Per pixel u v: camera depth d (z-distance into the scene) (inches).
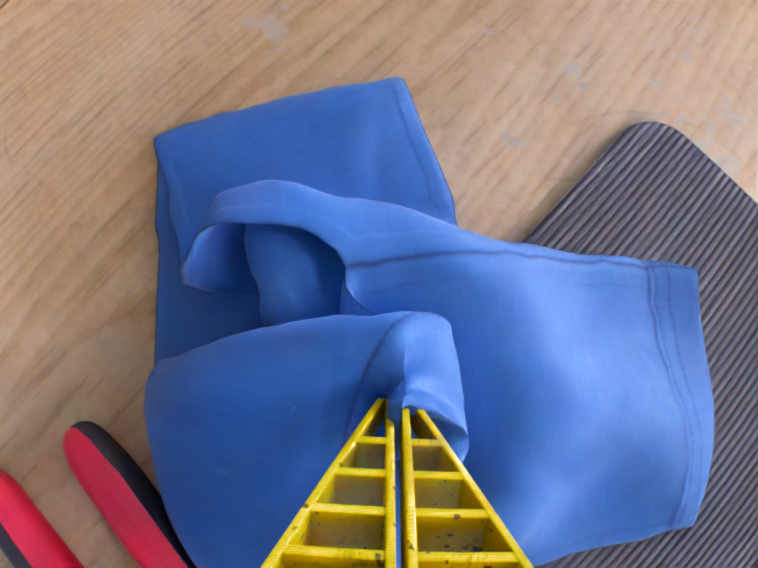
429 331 6.11
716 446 7.08
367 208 6.77
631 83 8.61
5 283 8.43
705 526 6.83
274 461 6.30
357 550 3.91
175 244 8.31
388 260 6.58
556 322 6.69
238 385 6.20
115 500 6.61
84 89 9.19
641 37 8.81
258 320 7.89
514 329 6.50
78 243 8.50
